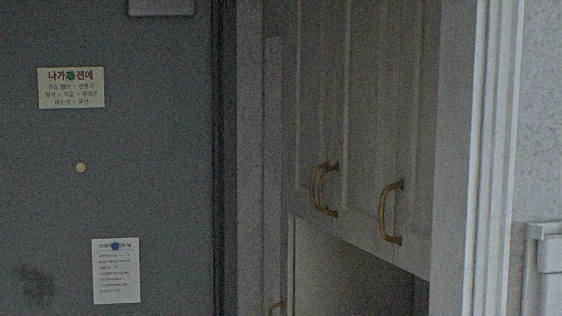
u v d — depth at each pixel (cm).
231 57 297.6
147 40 304.7
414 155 187.0
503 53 142.3
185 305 324.9
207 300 325.5
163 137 311.9
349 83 223.1
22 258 314.5
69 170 310.3
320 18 240.0
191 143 313.4
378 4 200.7
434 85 175.2
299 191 266.3
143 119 309.8
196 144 313.7
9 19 298.1
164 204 316.6
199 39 306.6
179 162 314.3
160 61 306.6
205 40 306.9
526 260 150.4
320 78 242.5
